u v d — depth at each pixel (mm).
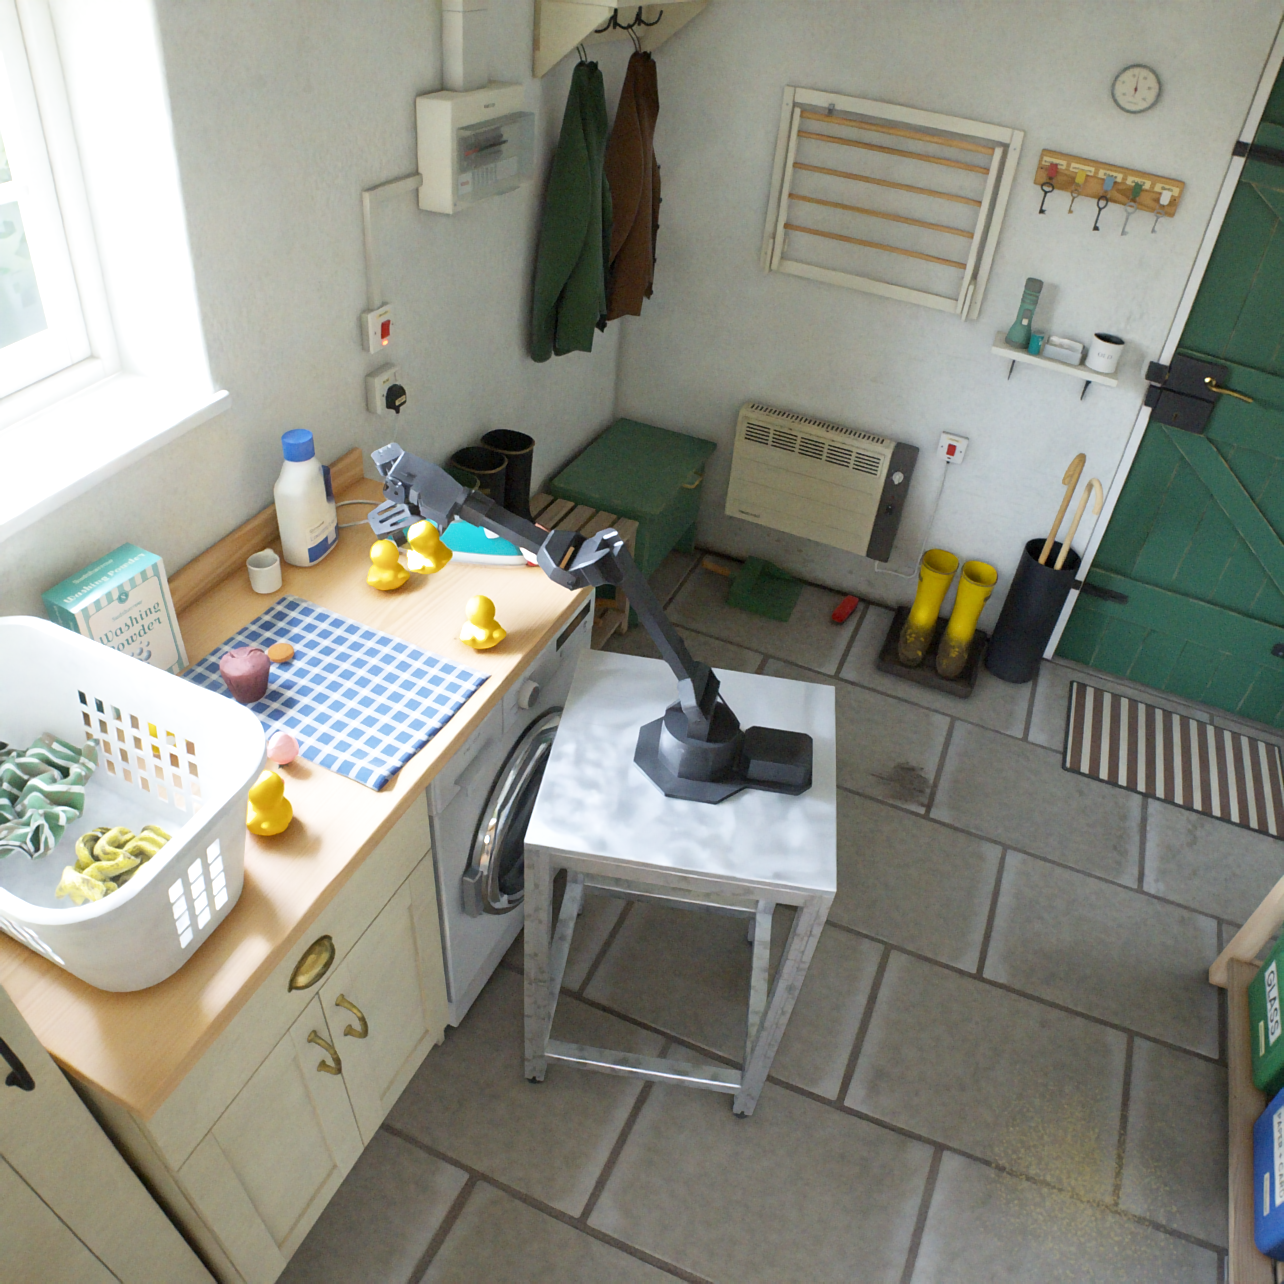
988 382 2849
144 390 1645
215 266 1551
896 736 2931
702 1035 2128
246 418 1750
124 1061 1073
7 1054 886
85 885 1127
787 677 3108
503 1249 1737
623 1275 1716
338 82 1654
